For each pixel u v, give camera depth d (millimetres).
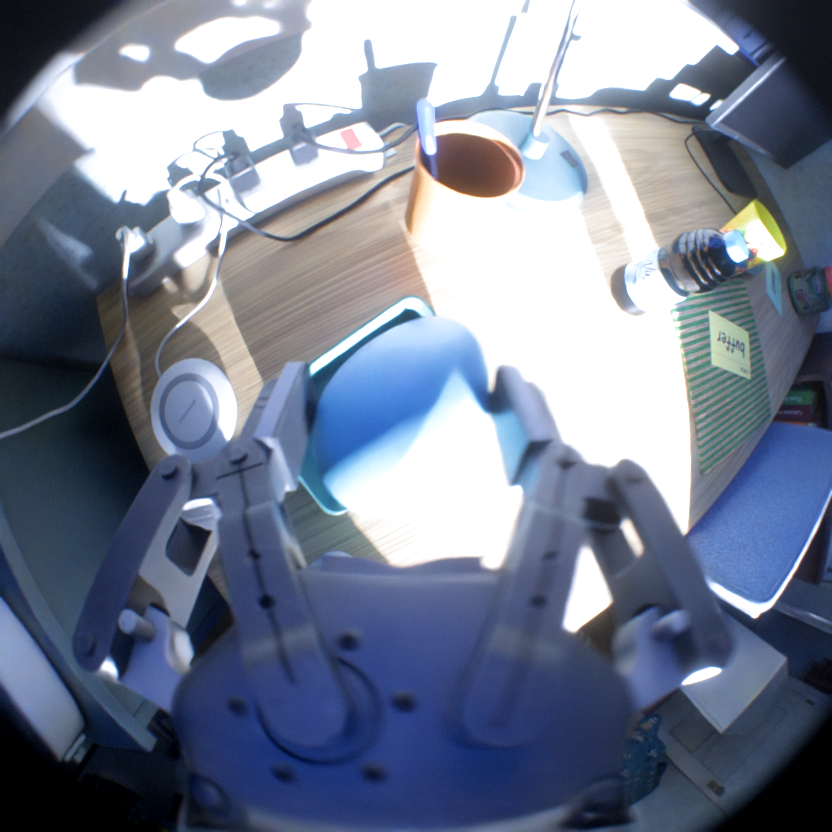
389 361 102
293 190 253
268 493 66
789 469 305
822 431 292
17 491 159
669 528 61
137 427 259
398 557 293
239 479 68
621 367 320
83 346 319
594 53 216
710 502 346
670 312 329
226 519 56
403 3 120
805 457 290
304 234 275
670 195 337
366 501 105
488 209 217
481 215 225
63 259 181
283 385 96
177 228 230
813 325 421
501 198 199
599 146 321
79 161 112
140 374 259
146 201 212
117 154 138
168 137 163
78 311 259
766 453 374
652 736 702
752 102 147
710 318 337
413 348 104
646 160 333
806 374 419
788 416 549
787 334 387
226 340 271
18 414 187
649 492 69
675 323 327
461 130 203
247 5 76
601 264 317
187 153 194
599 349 316
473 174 256
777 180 377
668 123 348
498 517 304
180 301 264
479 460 301
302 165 243
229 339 272
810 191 285
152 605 55
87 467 289
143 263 225
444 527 297
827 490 218
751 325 355
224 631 957
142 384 260
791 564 199
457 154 234
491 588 54
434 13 145
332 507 242
